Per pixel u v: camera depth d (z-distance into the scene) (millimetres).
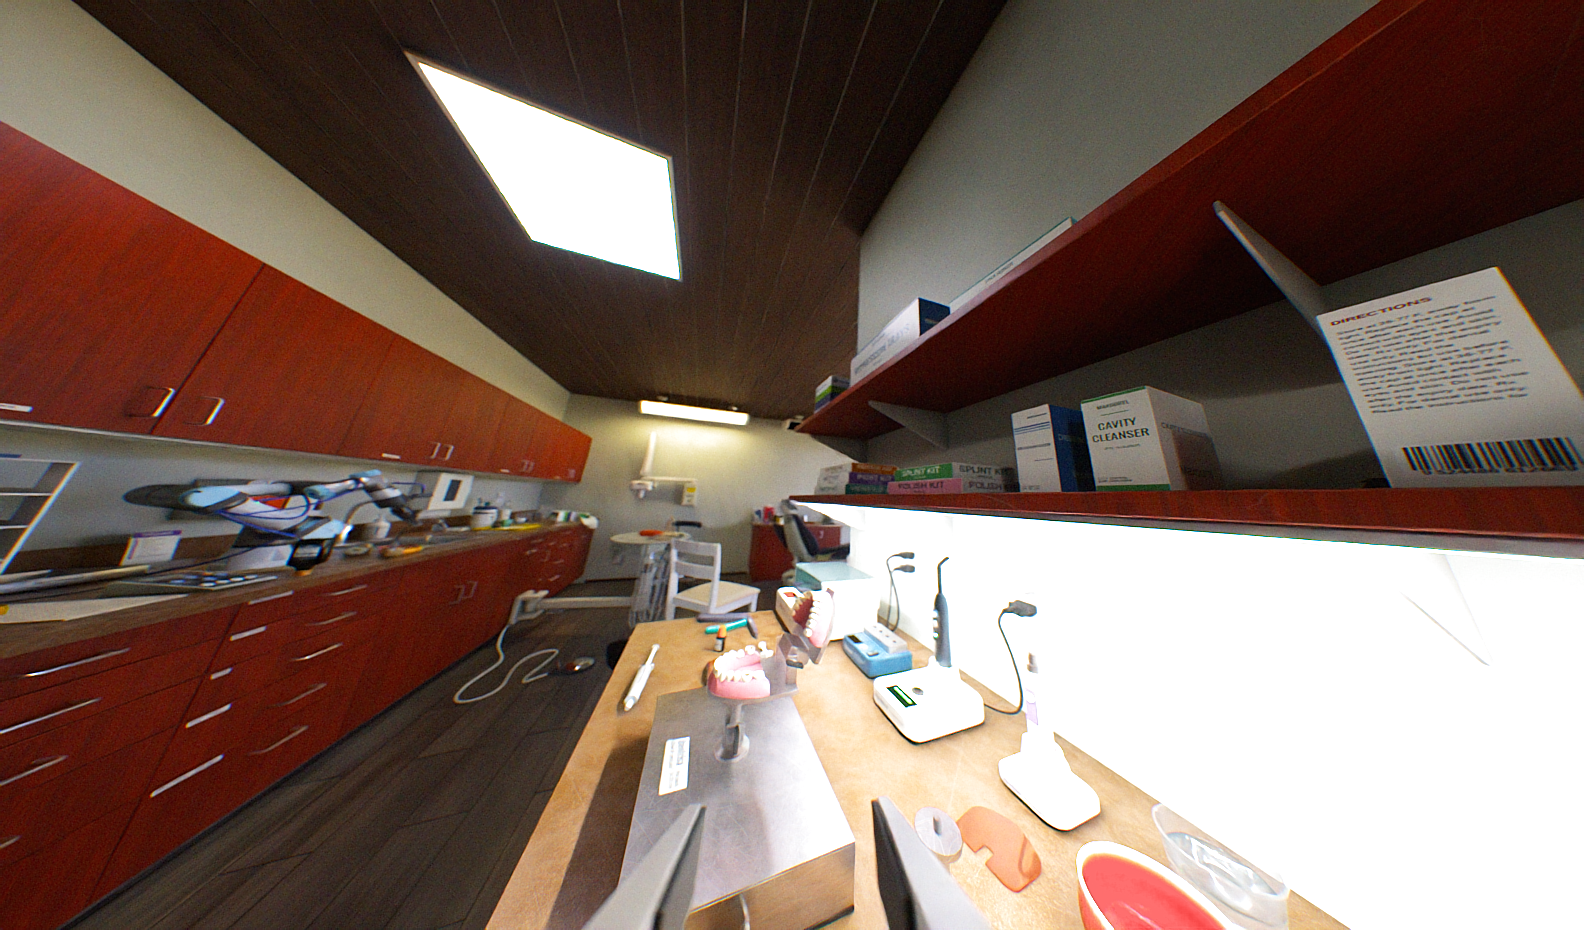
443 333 1813
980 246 644
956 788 308
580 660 1645
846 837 226
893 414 604
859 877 232
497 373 2304
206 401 804
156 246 700
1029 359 407
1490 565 192
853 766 329
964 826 272
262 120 952
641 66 802
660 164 1027
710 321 1960
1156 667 318
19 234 566
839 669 518
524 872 228
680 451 3795
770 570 3409
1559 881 167
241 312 837
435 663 1399
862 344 1125
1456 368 113
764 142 964
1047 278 262
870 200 1137
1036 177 542
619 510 3418
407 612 1214
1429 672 203
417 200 1200
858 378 644
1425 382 117
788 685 310
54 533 804
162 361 731
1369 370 127
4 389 574
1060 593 410
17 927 544
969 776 322
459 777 990
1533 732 177
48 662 533
